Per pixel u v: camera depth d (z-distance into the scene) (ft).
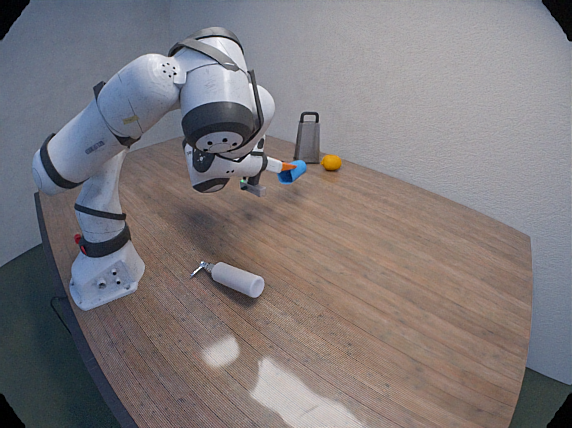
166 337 1.704
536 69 2.202
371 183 3.879
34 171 1.212
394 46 3.483
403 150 4.118
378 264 2.451
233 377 1.515
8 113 3.995
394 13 3.219
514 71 2.475
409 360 1.624
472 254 2.593
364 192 3.628
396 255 2.564
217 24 5.468
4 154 4.315
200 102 1.145
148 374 1.447
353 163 4.483
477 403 1.259
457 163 3.609
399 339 1.775
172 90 1.151
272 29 4.672
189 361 1.575
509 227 3.086
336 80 4.358
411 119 3.826
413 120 3.812
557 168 2.512
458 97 3.213
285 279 2.259
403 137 4.031
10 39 2.717
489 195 3.428
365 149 4.558
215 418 1.276
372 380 1.517
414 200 3.530
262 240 2.677
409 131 3.927
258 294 1.966
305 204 3.285
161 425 1.179
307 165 4.288
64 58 4.723
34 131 4.900
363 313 1.982
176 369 1.512
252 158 2.430
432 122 3.628
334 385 1.496
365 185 3.810
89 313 1.753
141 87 1.046
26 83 4.114
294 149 4.883
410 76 3.546
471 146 3.367
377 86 3.953
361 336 1.807
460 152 3.515
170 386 1.406
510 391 1.254
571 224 2.531
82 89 5.569
